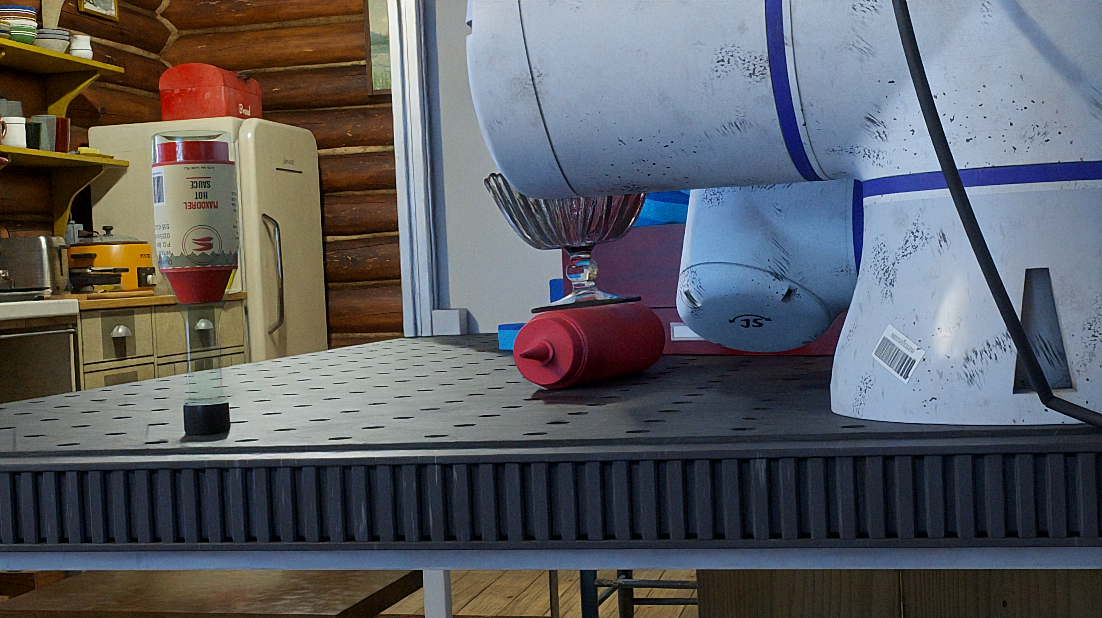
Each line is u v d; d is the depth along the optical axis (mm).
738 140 782
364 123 5848
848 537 667
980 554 693
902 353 725
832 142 770
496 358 1448
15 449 802
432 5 2085
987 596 2139
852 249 934
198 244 821
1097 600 2107
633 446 707
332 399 1039
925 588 2158
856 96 746
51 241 4449
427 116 2082
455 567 751
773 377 1045
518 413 869
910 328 726
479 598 4382
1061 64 701
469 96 2077
